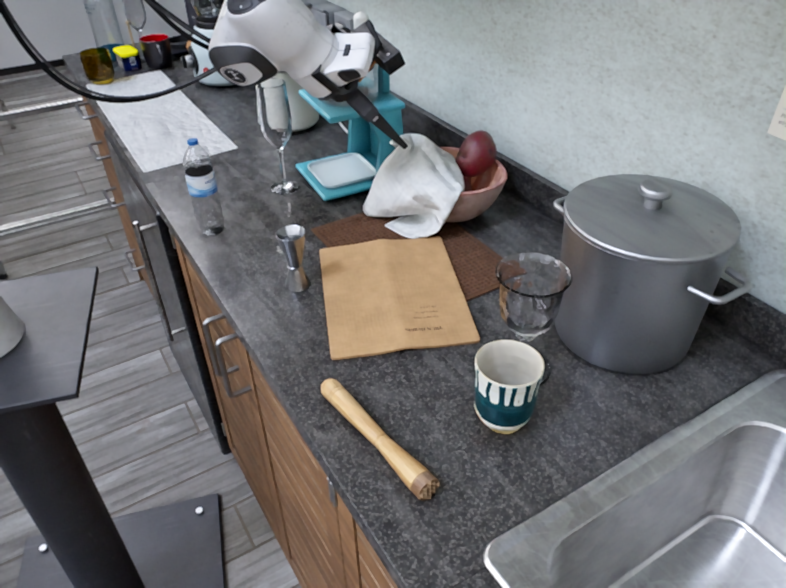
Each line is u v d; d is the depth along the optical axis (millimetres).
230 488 1801
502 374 805
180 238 1166
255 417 1230
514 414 747
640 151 994
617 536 748
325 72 927
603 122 1039
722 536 860
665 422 799
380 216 1187
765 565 826
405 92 1531
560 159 1152
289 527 1356
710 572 820
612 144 1038
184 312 1522
